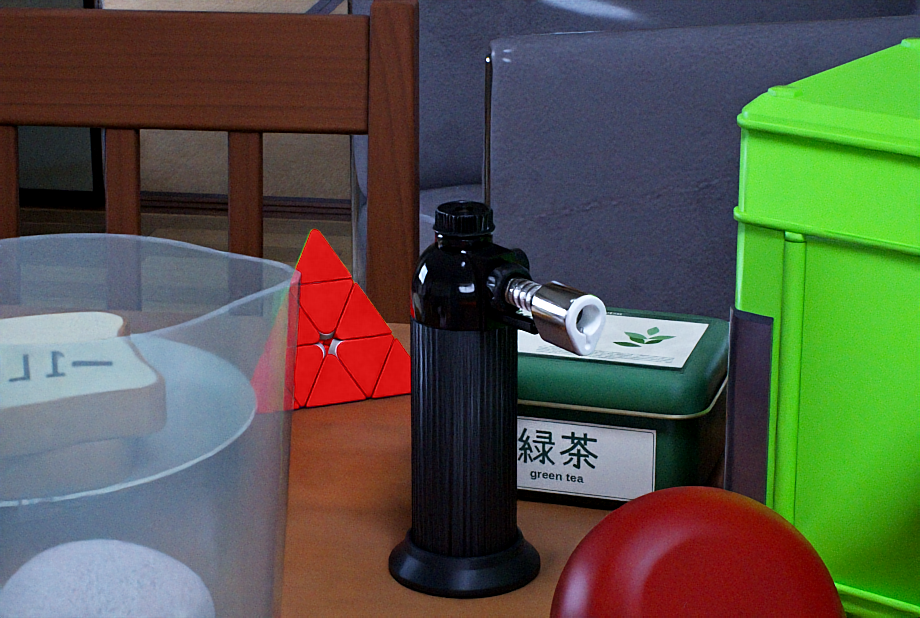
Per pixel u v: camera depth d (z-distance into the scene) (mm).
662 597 724
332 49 1470
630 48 1735
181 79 1485
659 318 996
